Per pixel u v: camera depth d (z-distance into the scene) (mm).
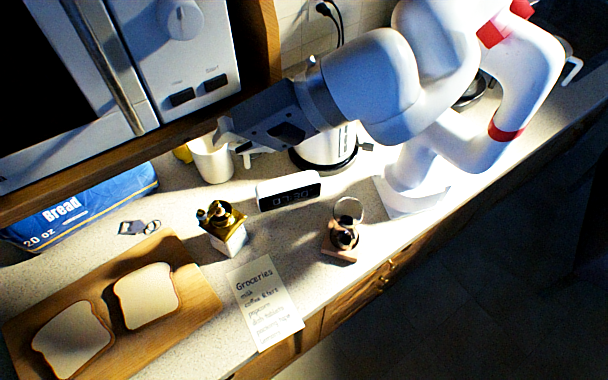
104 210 808
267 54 493
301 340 1181
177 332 707
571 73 1090
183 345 714
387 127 406
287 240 842
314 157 901
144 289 733
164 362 697
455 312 1686
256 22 473
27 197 431
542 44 494
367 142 954
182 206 871
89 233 822
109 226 834
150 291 732
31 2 309
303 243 841
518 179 1627
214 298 745
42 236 744
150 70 415
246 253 820
